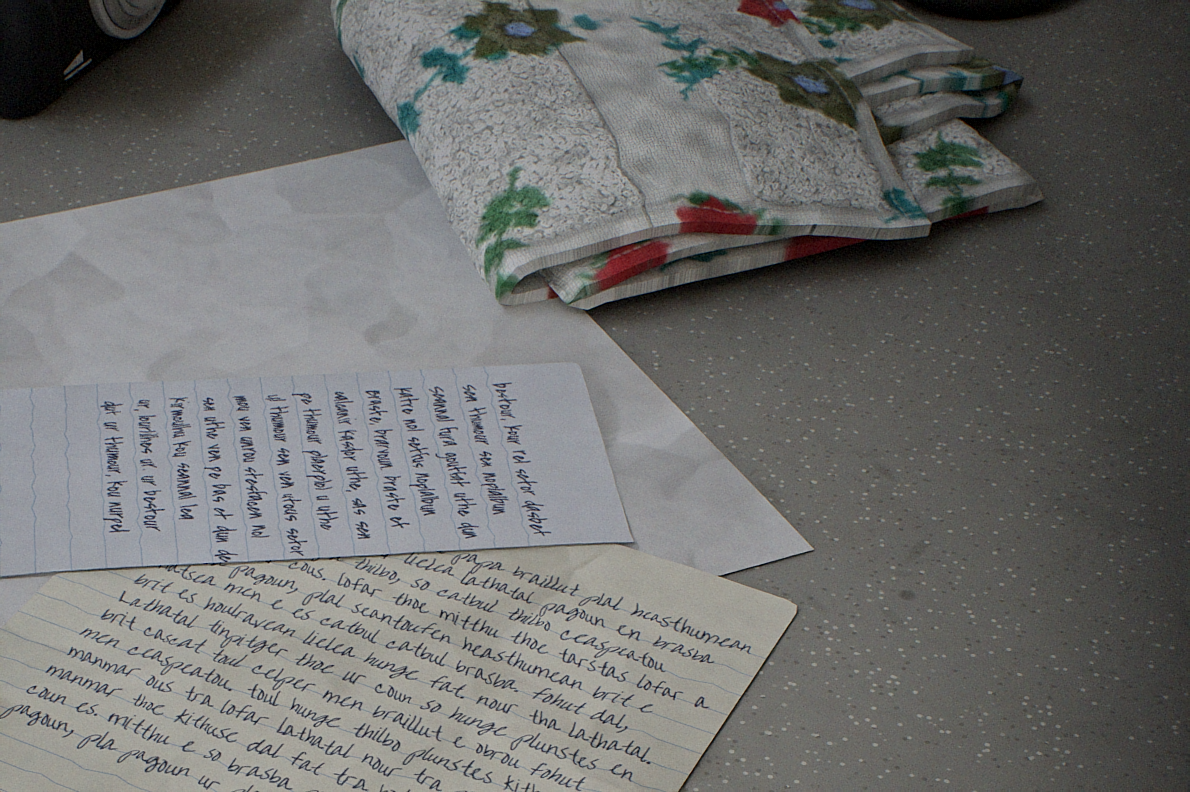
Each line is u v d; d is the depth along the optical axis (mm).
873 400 608
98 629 538
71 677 526
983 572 557
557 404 603
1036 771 508
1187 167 695
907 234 651
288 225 667
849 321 634
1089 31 757
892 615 545
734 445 593
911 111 693
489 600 546
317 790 501
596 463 585
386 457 586
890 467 587
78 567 552
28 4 690
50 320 631
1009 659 534
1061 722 519
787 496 578
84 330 627
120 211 672
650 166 640
